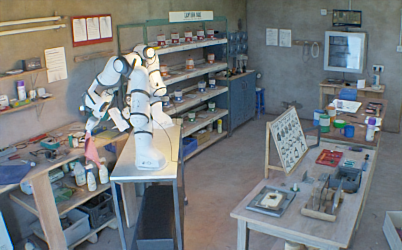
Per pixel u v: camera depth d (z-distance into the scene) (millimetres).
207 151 4656
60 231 2309
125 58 1898
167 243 2345
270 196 1782
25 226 2779
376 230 2767
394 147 4525
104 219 2848
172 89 4401
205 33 4793
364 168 2054
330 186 1861
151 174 2014
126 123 2637
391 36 4683
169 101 4148
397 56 4724
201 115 4690
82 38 3030
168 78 3738
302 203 1723
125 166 2127
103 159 2742
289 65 5750
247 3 5800
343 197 1682
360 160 2184
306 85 5694
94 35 3147
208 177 3921
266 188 1887
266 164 1977
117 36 3429
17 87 2513
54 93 2887
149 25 3259
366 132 2583
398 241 2376
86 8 3016
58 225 2288
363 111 3141
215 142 4966
